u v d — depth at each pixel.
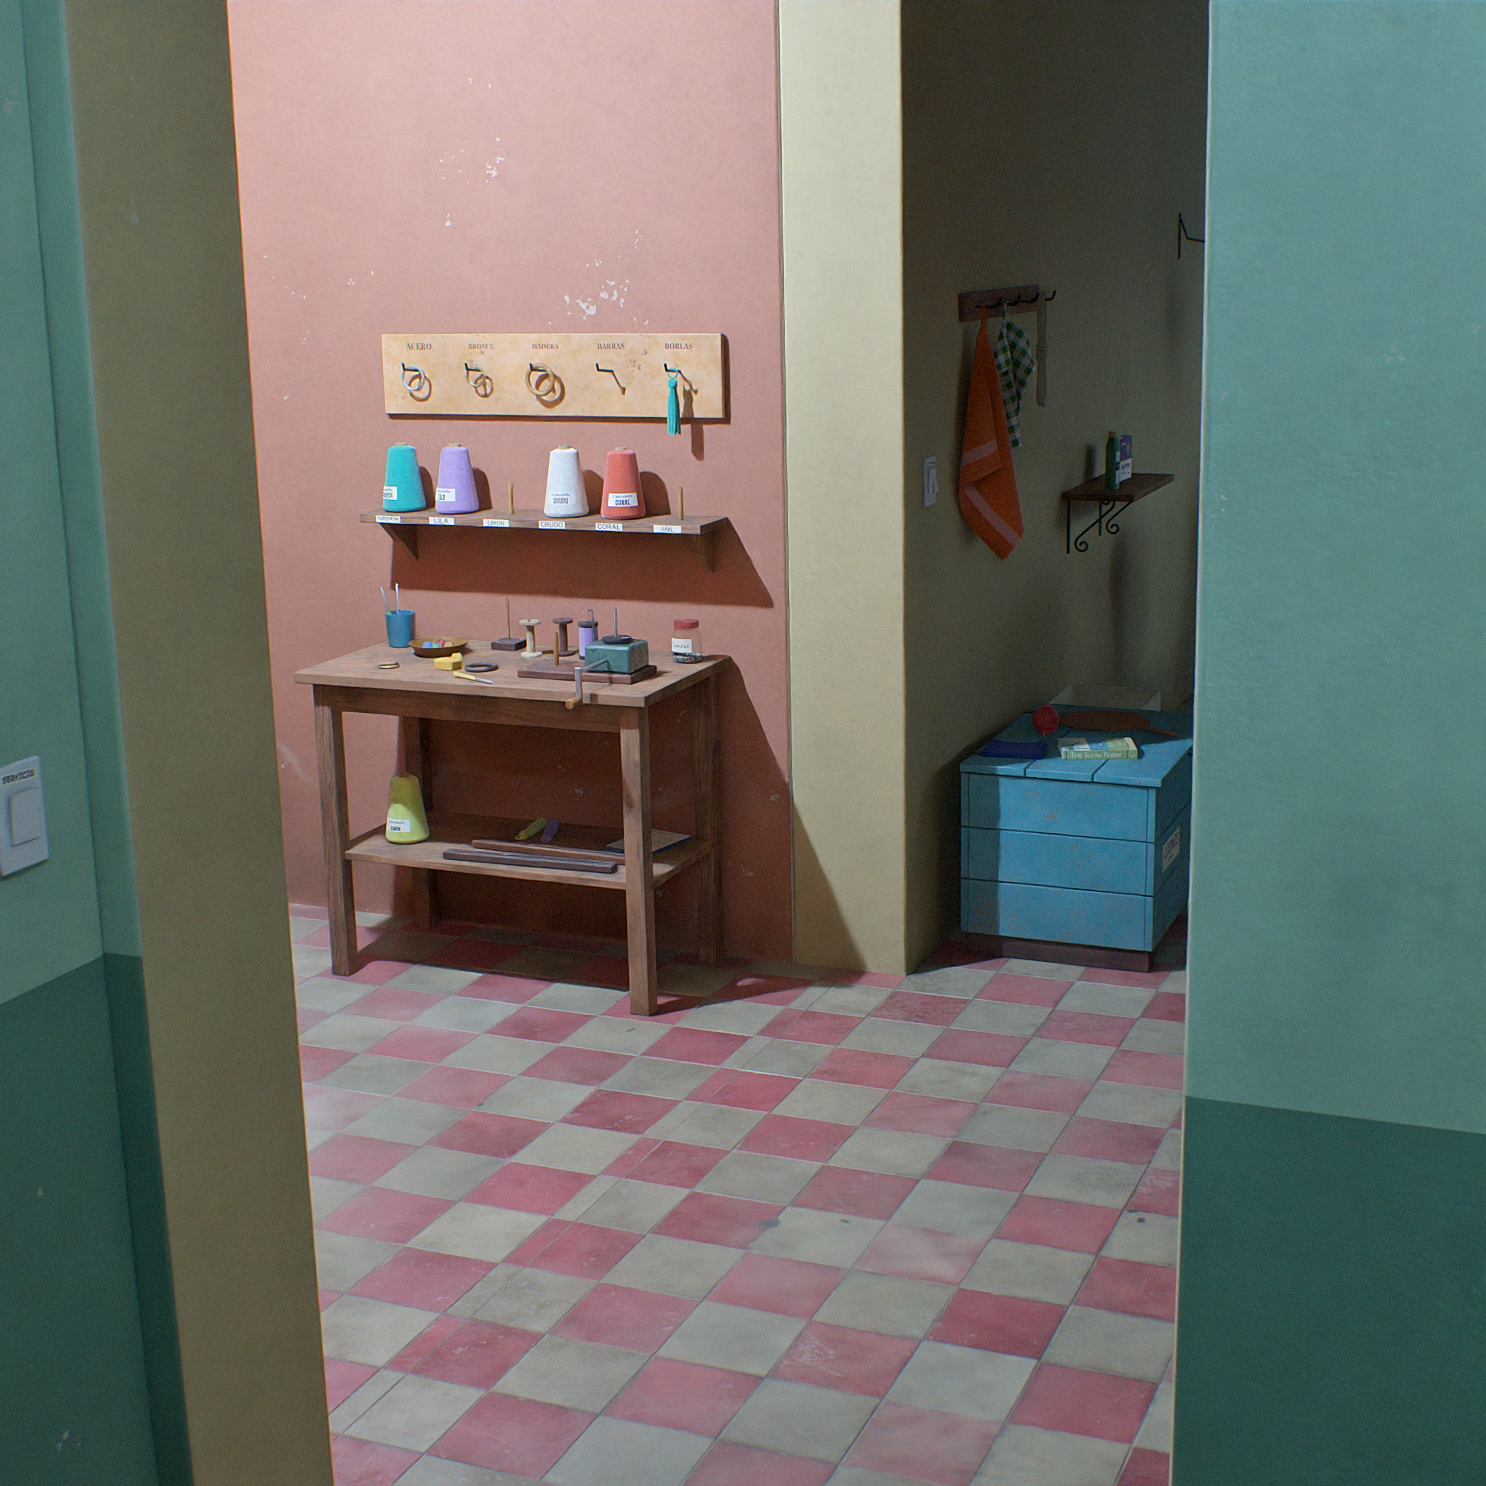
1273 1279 2.047
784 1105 4.576
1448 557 1.841
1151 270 7.323
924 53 4.986
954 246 5.293
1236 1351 2.078
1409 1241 1.987
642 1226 4.030
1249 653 1.926
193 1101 2.604
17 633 2.335
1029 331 5.967
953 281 5.304
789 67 4.952
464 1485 3.197
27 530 2.338
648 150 5.131
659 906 5.573
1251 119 1.824
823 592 5.207
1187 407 8.033
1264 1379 2.074
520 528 5.486
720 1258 3.899
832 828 5.335
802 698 5.289
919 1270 3.837
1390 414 1.834
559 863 5.175
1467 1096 1.937
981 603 5.716
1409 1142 1.967
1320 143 1.807
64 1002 2.448
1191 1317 2.089
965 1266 3.848
